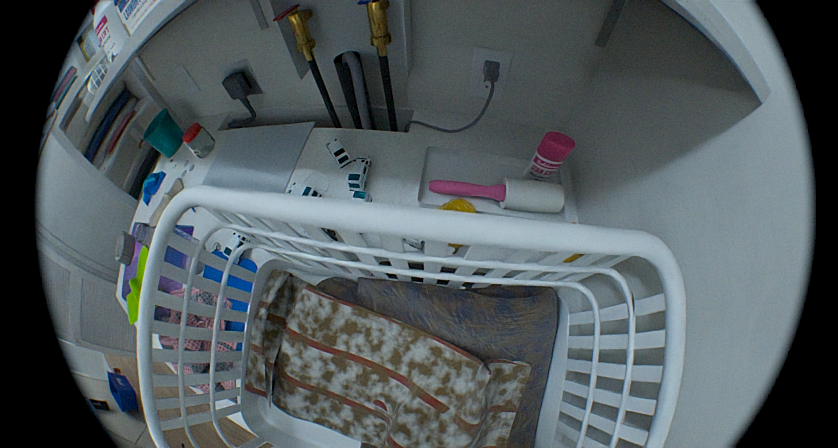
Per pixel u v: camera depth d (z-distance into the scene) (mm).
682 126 145
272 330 274
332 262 246
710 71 83
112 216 553
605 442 137
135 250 341
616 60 252
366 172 409
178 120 550
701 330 92
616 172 281
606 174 307
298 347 268
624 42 220
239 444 678
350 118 556
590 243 135
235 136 487
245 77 420
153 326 111
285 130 482
